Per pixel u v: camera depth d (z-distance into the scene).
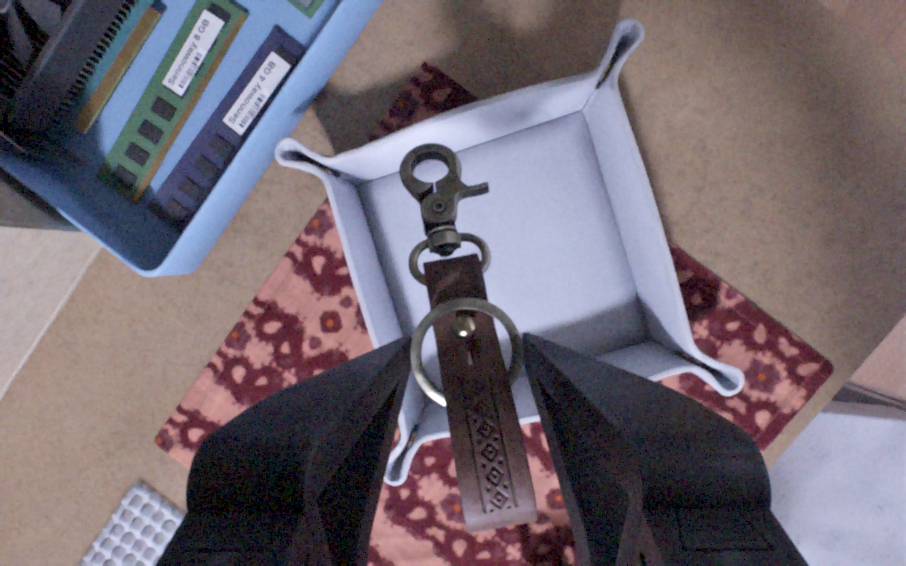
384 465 0.114
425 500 0.270
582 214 0.250
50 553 0.290
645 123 0.250
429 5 0.254
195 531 0.066
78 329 0.280
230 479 0.069
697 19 0.245
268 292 0.269
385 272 0.260
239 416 0.081
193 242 0.245
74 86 0.262
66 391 0.283
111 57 0.259
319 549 0.074
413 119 0.257
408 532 0.272
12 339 0.261
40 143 0.252
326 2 0.255
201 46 0.257
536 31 0.251
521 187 0.251
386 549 0.273
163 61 0.260
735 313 0.250
